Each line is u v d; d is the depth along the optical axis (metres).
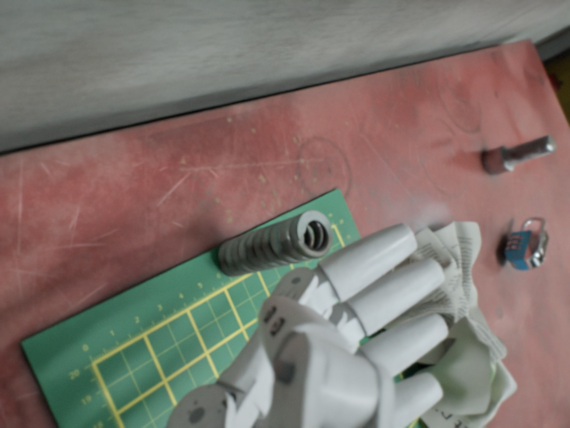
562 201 0.575
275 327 0.073
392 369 0.140
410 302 0.136
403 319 0.286
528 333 0.433
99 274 0.204
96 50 0.167
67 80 0.180
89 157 0.215
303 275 0.124
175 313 0.218
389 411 0.058
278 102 0.304
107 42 0.165
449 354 0.274
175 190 0.239
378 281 0.138
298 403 0.054
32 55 0.152
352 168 0.335
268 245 0.200
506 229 0.461
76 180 0.209
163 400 0.204
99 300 0.202
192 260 0.231
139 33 0.168
